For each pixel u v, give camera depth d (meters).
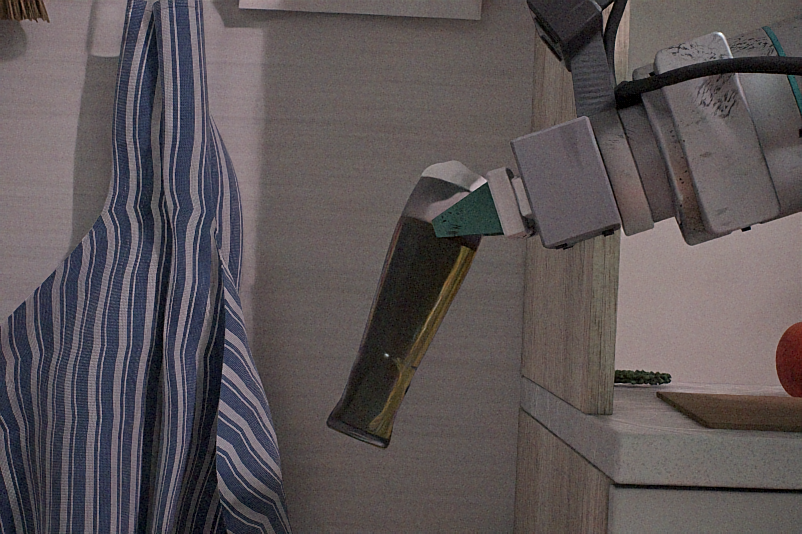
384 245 1.346
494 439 1.351
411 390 1.348
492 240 1.350
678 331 1.338
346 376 1.345
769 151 0.753
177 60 1.253
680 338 1.339
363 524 1.347
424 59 1.347
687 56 0.740
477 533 1.351
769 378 1.342
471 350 1.350
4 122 1.331
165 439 1.254
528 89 1.351
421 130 1.347
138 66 1.273
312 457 1.344
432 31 1.347
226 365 1.233
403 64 1.346
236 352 1.243
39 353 1.305
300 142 1.342
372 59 1.345
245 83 1.340
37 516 1.306
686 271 1.338
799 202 0.776
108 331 1.271
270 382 1.342
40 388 1.302
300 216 1.343
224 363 1.232
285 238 1.342
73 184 1.334
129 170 1.283
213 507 1.306
